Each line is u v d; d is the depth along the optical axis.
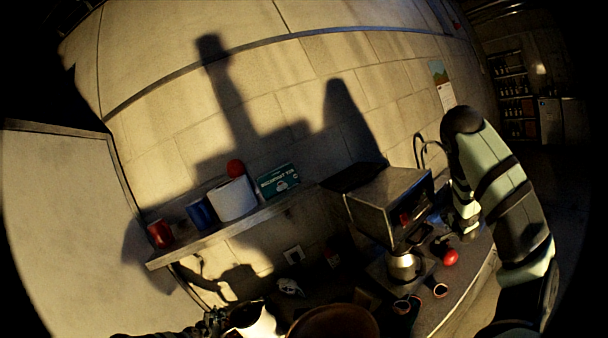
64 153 0.223
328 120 0.821
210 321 0.426
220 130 0.687
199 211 0.544
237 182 0.556
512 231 0.097
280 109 0.758
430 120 1.062
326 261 0.861
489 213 0.148
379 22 0.906
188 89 0.634
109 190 0.427
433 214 0.934
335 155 0.840
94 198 0.332
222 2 0.629
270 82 0.734
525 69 1.060
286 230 0.789
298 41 0.758
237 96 0.698
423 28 1.068
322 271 0.813
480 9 1.241
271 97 0.740
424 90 1.038
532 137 1.311
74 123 0.426
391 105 0.936
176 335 0.268
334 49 0.815
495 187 0.135
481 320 0.472
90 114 0.468
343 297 0.594
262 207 0.553
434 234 0.671
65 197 0.200
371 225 0.460
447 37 1.221
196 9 0.594
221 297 0.708
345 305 0.462
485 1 1.041
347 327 0.439
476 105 1.409
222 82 0.675
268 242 0.768
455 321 0.389
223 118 0.688
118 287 0.268
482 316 0.493
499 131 1.874
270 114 0.743
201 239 0.480
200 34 0.621
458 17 1.422
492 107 1.713
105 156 0.451
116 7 0.405
